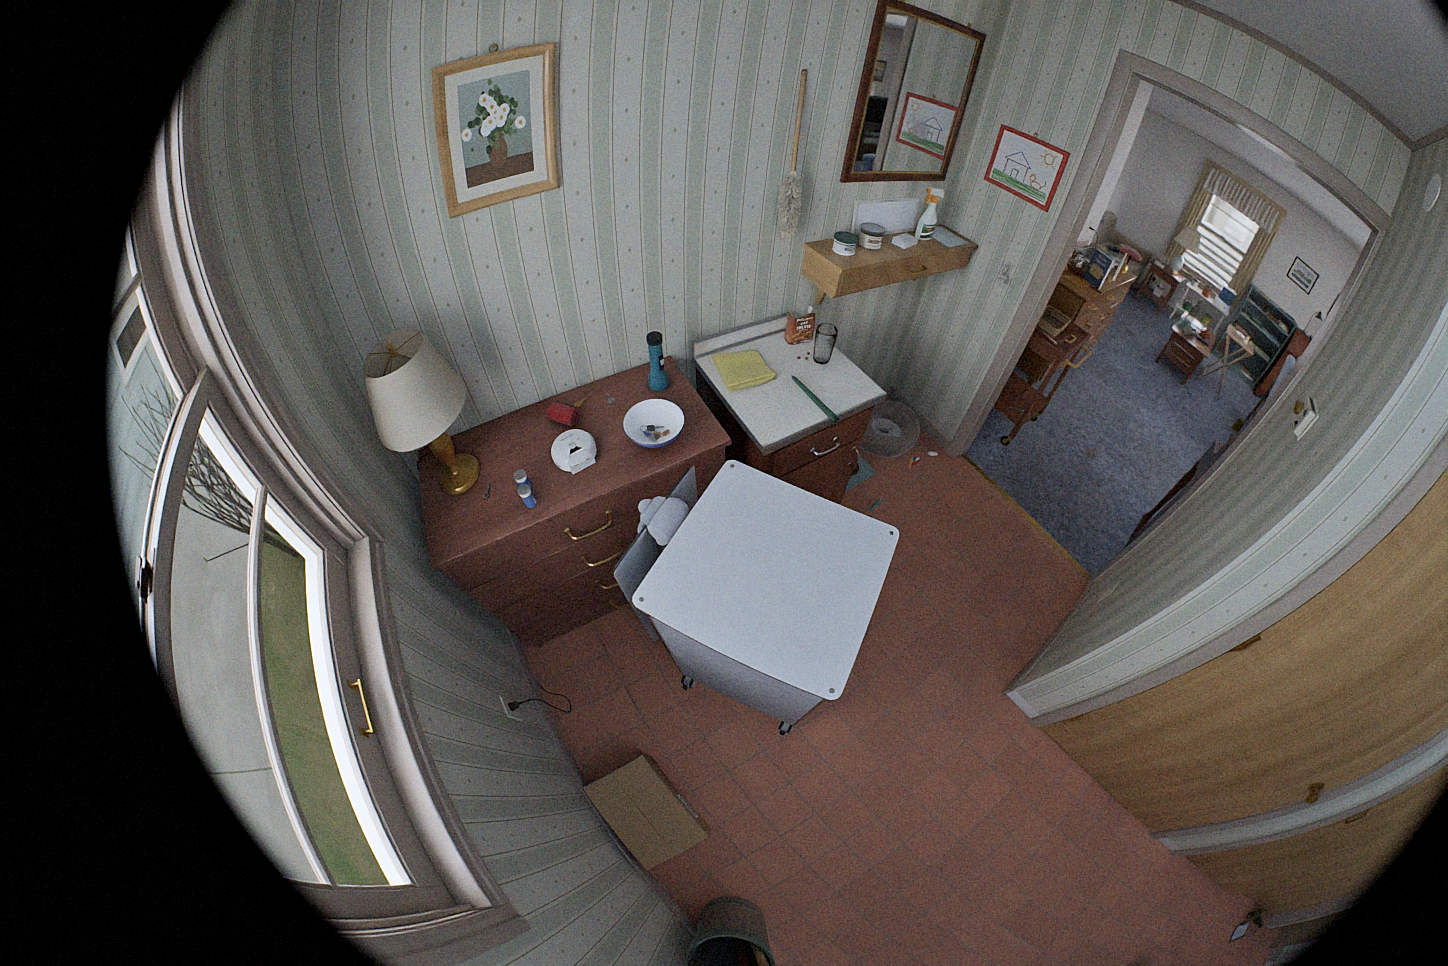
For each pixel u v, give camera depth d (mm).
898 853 1017
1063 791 1192
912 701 1474
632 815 882
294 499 384
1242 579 695
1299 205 2991
